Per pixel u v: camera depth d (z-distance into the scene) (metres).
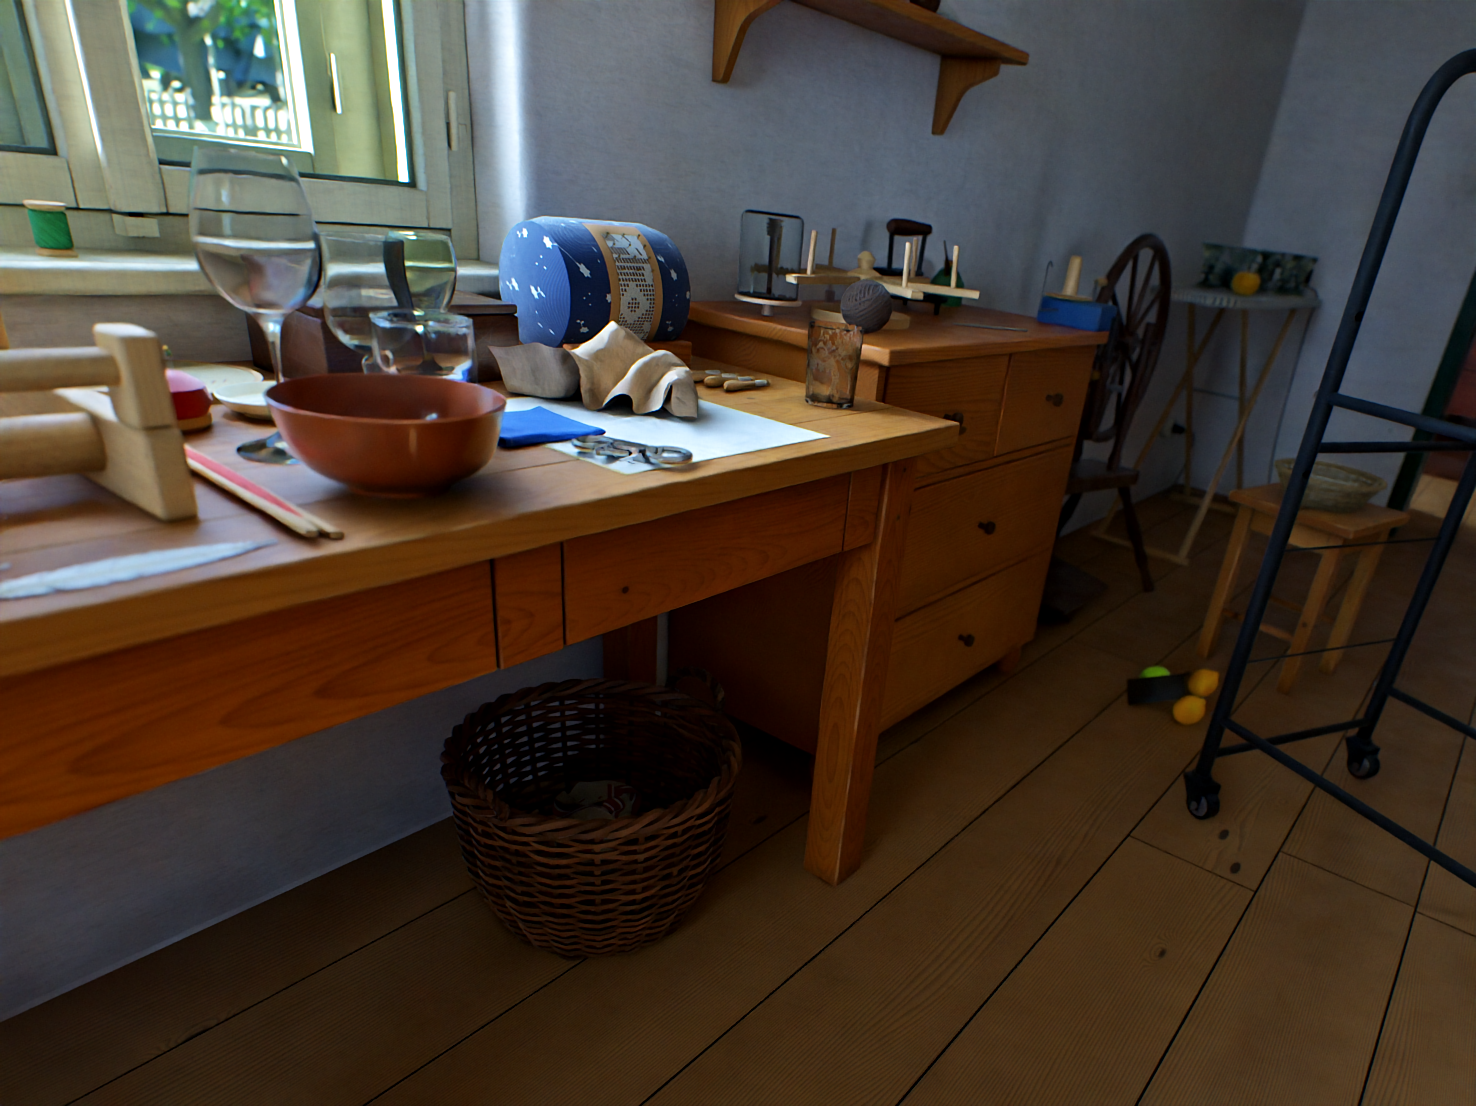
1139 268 3.154
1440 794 2.054
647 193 1.479
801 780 1.813
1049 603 2.600
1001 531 1.956
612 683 1.499
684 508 0.893
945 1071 1.241
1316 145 3.684
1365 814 1.534
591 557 0.881
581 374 1.053
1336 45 3.552
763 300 1.507
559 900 1.226
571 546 0.857
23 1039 1.124
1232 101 3.301
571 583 0.872
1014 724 2.113
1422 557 3.729
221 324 1.075
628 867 1.221
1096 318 1.934
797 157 1.712
